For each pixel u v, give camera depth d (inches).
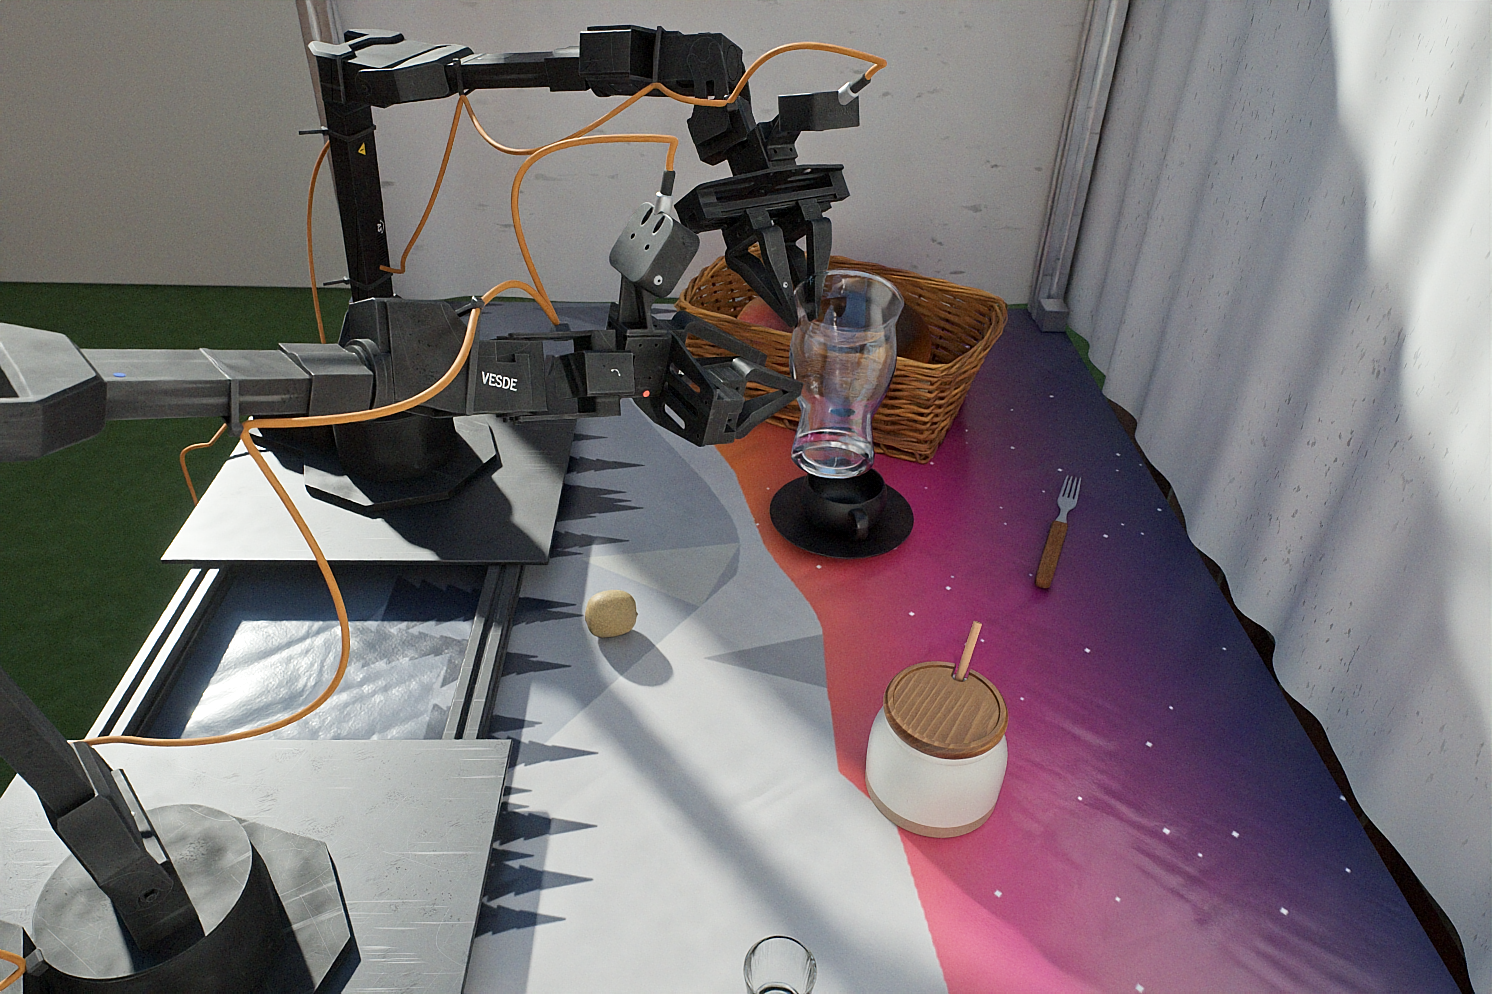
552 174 58.96
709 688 37.93
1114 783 34.92
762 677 38.44
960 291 53.40
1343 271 35.71
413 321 23.46
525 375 25.60
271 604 40.92
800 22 55.20
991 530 46.05
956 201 60.56
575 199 59.88
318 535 42.19
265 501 43.95
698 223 31.48
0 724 20.64
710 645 39.73
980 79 56.58
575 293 63.24
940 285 53.82
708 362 31.06
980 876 31.91
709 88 32.60
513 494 44.82
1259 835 33.39
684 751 35.54
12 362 18.21
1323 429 36.73
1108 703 37.85
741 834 32.90
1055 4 54.83
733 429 27.32
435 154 58.60
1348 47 35.39
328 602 41.11
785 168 31.57
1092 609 41.98
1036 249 62.96
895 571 43.58
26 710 21.27
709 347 51.44
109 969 23.96
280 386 21.36
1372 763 33.85
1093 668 39.28
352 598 41.33
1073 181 58.58
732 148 32.31
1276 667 39.29
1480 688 29.46
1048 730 36.73
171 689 37.02
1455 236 30.54
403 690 37.45
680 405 27.53
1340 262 36.04
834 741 36.07
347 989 27.05
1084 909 31.09
